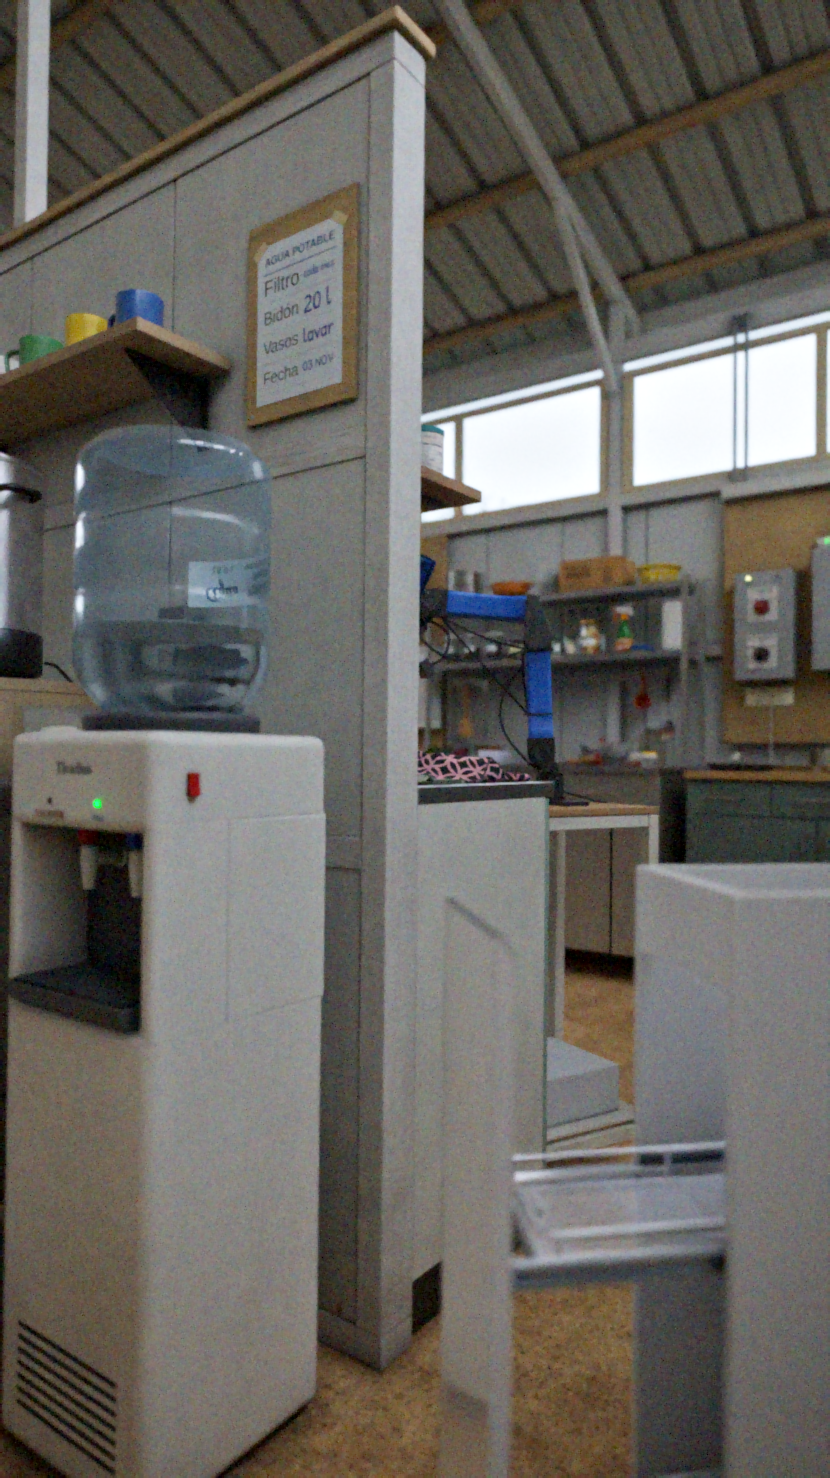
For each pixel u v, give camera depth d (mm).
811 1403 743
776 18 3321
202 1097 1150
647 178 4032
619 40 3499
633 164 3986
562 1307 1574
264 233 1585
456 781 1664
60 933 1309
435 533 5138
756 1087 739
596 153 3903
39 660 1653
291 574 1548
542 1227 749
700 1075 931
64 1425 1167
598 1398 1351
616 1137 1988
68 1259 1168
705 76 3566
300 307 1531
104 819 1142
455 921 850
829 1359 746
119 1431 1103
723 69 3528
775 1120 741
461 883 1600
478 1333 741
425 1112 1514
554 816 1904
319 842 1323
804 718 3962
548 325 4991
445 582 5075
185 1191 1128
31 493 1578
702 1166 914
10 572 1586
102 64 4014
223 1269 1177
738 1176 736
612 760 3936
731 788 3650
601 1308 1573
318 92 1526
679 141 3840
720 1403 930
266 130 1603
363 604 1455
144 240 1794
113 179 1830
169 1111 1109
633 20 3421
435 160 4151
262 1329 1232
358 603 1461
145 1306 1087
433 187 4290
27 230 2009
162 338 1515
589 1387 1375
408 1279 1459
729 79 3559
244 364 1623
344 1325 1446
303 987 1296
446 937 891
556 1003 2305
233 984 1191
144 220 1795
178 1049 1120
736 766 3729
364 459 1459
